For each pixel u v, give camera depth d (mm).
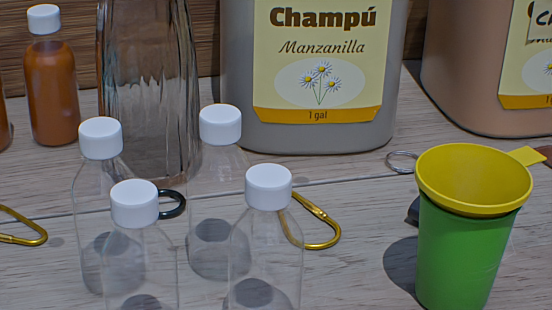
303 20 647
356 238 636
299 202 670
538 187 696
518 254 625
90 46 785
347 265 610
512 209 504
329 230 643
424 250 548
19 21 754
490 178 551
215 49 818
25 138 739
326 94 686
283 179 480
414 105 800
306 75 675
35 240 618
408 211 643
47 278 592
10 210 648
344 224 649
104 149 520
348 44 661
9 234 630
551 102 735
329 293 586
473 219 509
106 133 517
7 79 784
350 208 666
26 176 691
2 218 645
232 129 535
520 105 730
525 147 554
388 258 618
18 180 687
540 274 607
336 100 690
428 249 543
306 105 691
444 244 530
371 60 673
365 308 575
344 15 646
